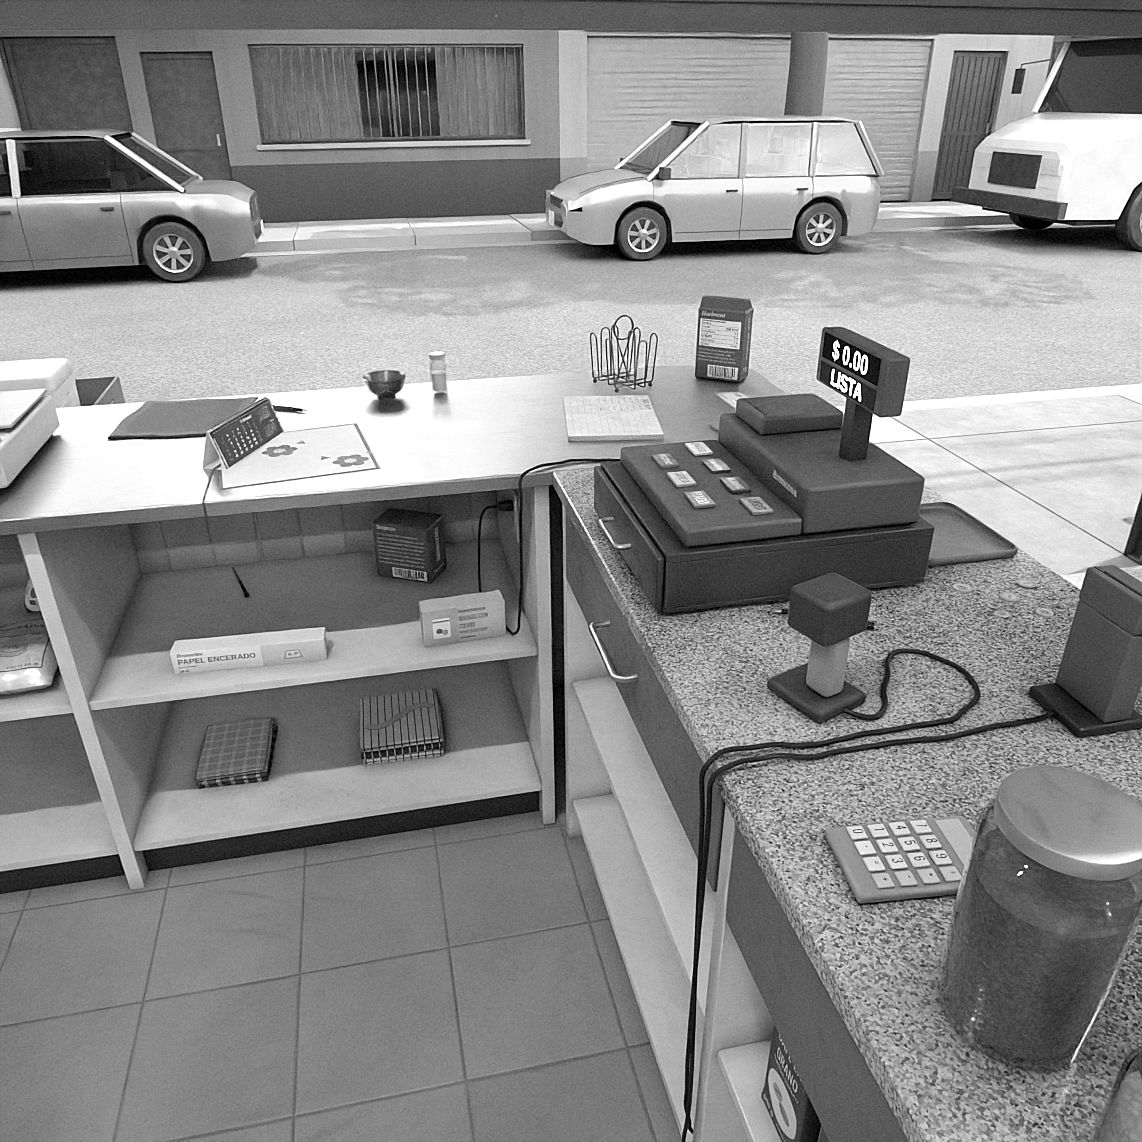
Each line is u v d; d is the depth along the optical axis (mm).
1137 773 971
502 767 2219
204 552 2320
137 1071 1654
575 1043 1701
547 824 2215
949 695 1100
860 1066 763
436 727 2260
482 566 2331
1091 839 602
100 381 3350
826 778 969
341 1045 1700
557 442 1908
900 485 1266
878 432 4741
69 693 1788
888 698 1096
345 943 1906
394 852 2136
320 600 2180
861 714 1054
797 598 1030
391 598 2186
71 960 1870
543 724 2074
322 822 2078
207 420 2045
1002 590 1331
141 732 2152
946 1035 703
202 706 2448
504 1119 1574
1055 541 3582
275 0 2101
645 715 1336
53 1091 1620
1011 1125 640
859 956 769
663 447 1512
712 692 1110
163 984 1818
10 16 2008
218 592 2218
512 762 2235
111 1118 1577
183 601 2180
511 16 2219
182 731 2352
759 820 914
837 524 1273
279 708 2438
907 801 937
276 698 2479
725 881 1065
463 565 2336
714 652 1189
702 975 1304
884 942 781
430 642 1987
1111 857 588
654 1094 1612
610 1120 1571
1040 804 632
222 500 1651
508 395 2208
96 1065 1664
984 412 5027
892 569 1317
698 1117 1293
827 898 825
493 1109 1590
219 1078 1642
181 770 2216
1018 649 1190
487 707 2437
